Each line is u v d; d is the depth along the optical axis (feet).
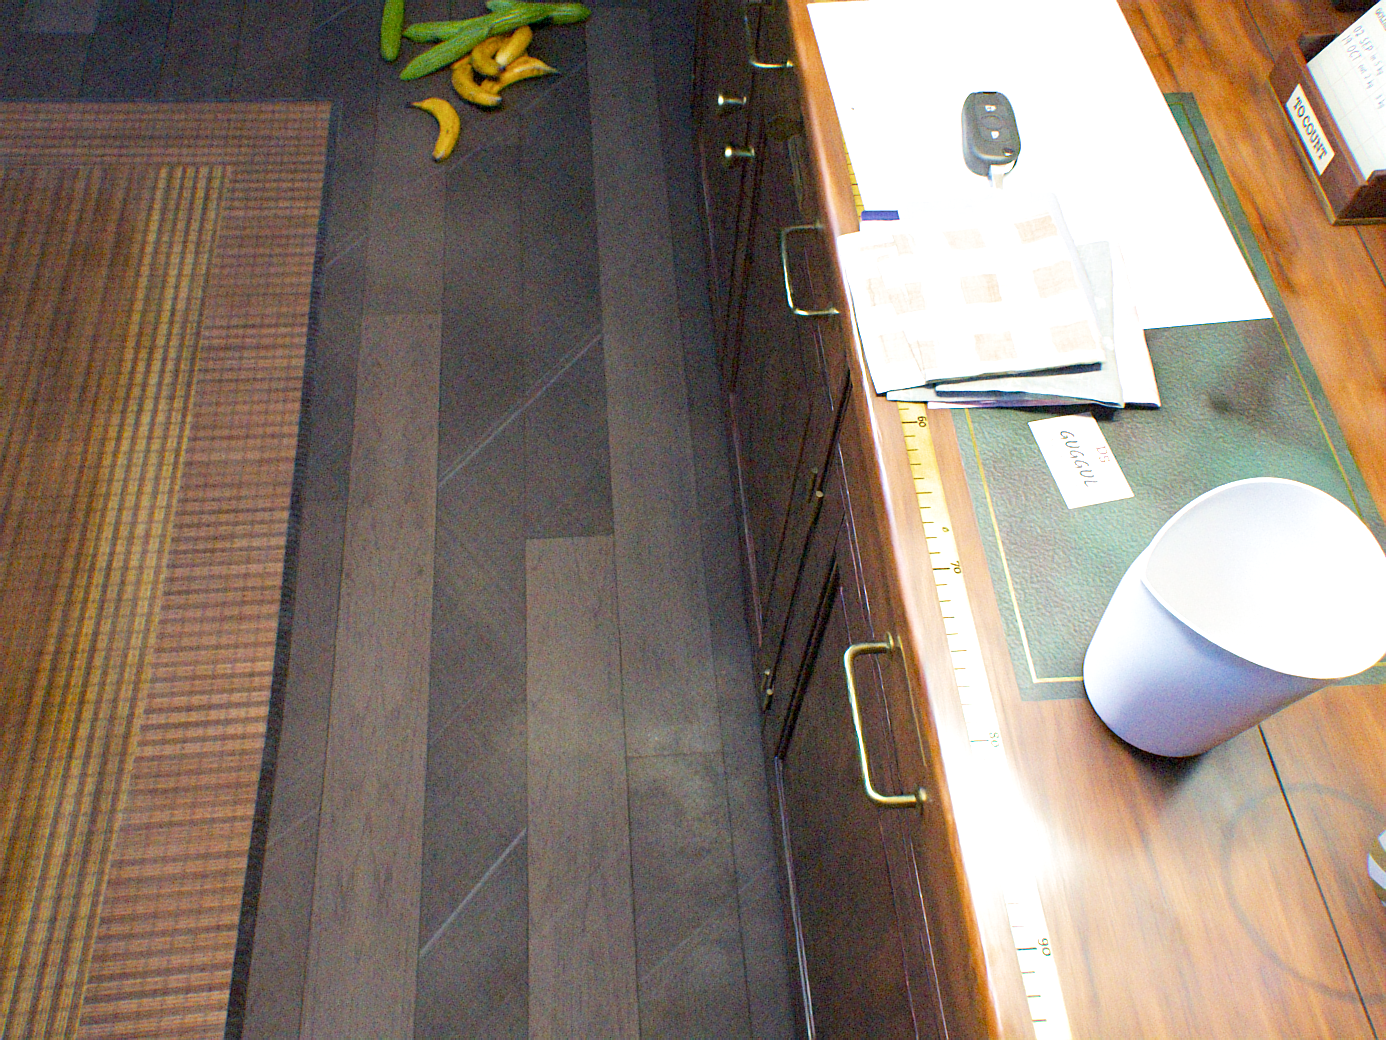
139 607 5.313
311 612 5.349
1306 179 2.766
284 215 6.572
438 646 5.288
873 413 2.379
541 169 6.869
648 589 5.475
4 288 6.218
